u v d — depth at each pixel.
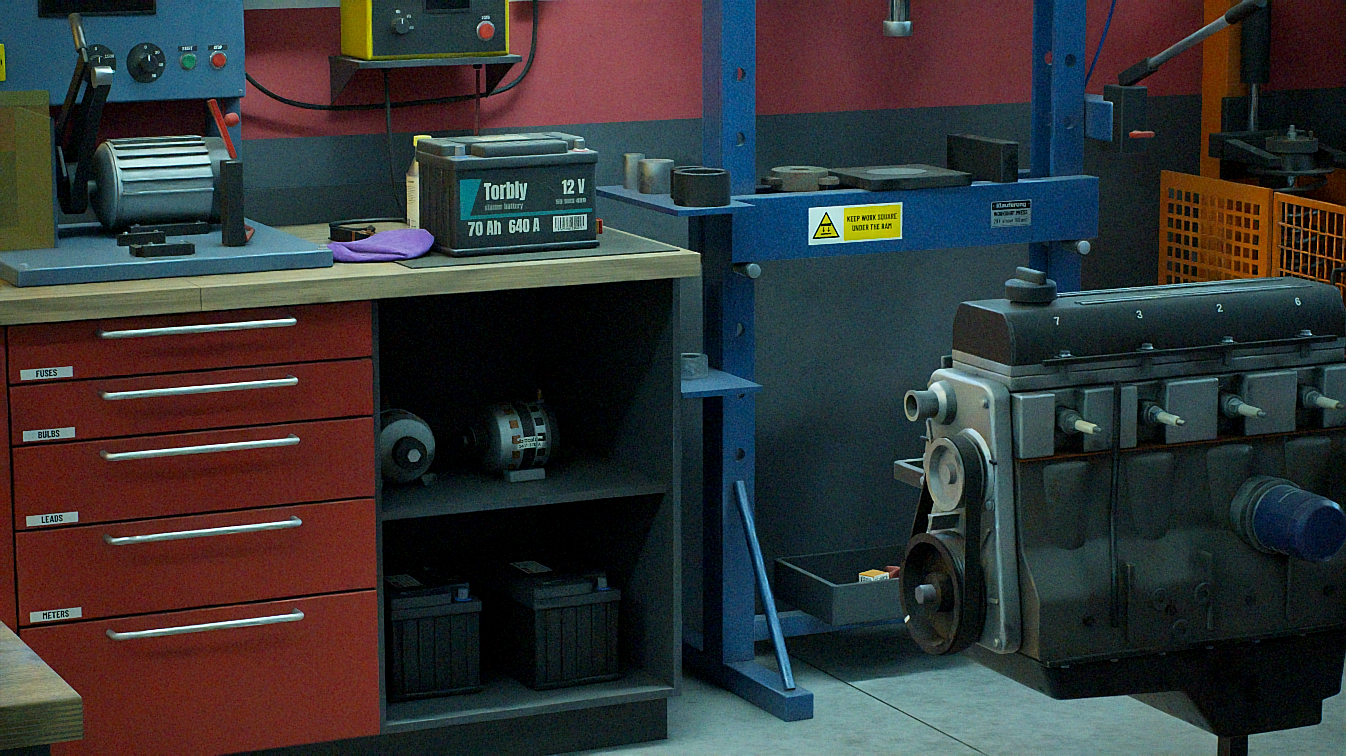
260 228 5.691
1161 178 6.643
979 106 6.588
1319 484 3.768
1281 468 3.753
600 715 5.750
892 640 6.496
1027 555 3.609
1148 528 3.674
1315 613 3.750
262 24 5.914
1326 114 6.959
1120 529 3.664
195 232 5.609
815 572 6.375
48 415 5.169
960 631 3.630
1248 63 6.586
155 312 5.176
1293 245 6.249
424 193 5.607
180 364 5.249
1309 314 3.763
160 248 5.333
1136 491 3.665
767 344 6.468
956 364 3.710
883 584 6.156
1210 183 6.484
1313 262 6.772
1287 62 6.894
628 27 6.226
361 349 5.379
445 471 5.830
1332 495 3.786
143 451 5.207
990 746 5.762
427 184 5.583
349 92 6.006
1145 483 3.663
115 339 5.196
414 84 6.058
